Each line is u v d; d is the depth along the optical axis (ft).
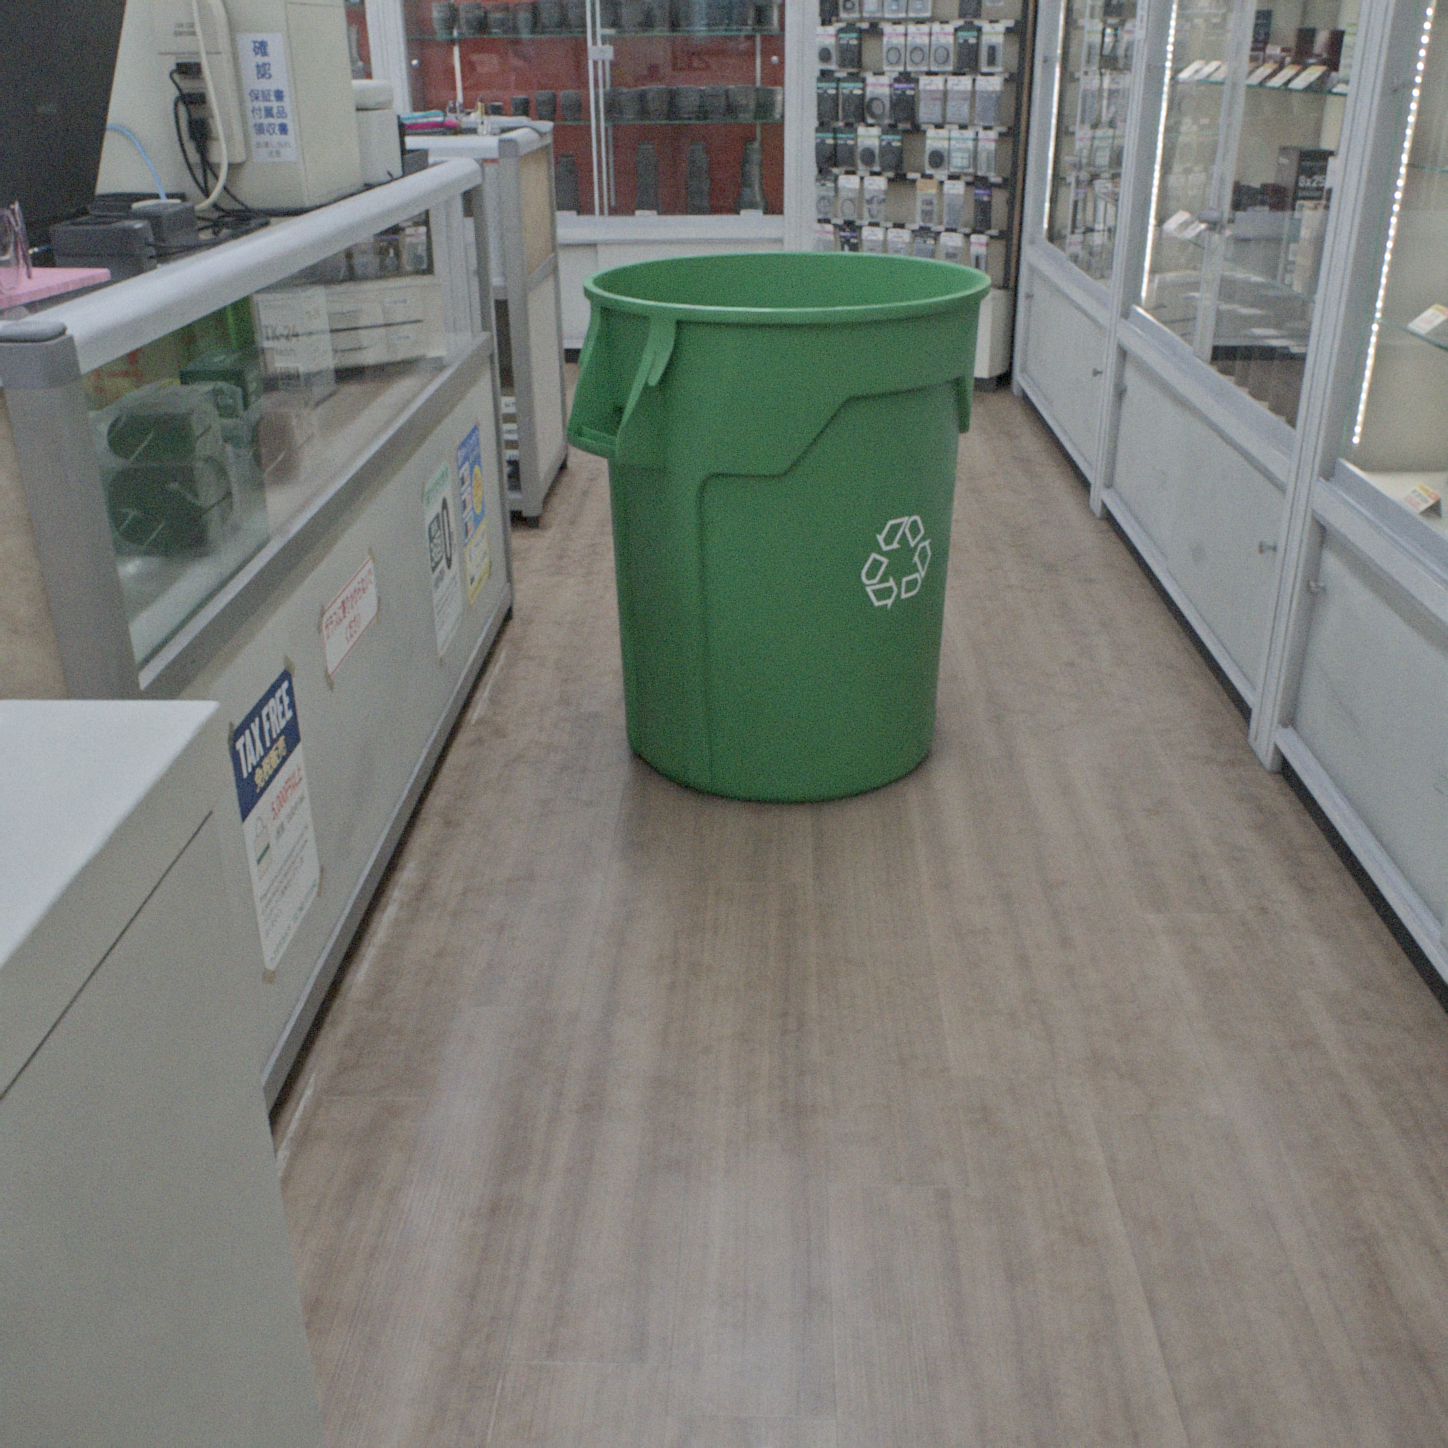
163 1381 1.425
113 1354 1.316
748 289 8.384
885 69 16.004
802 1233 4.957
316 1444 1.906
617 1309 4.668
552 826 7.551
